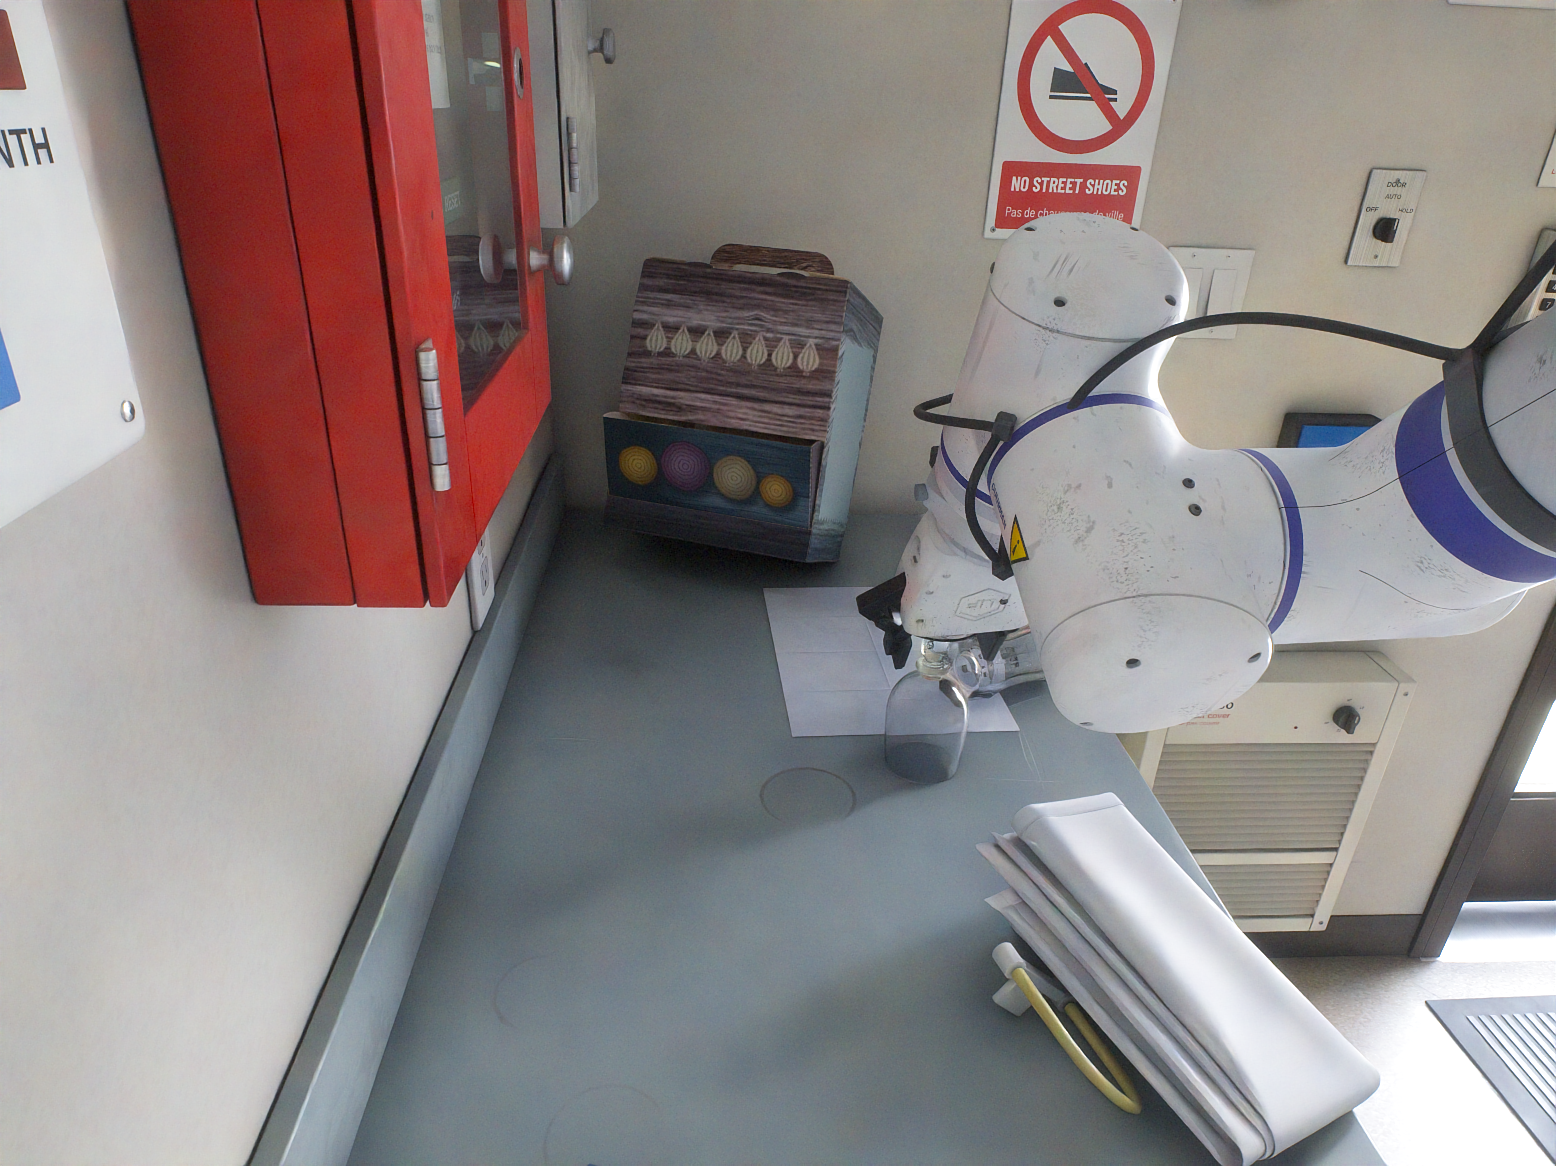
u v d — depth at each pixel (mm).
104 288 261
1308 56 1200
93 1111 334
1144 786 850
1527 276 368
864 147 1213
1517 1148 1546
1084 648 439
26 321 231
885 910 709
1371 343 1363
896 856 760
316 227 381
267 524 432
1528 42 1209
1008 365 517
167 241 376
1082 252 506
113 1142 346
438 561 444
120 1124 350
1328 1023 598
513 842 757
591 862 741
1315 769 1573
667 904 706
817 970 658
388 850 629
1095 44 1177
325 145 369
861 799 820
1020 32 1166
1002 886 735
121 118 346
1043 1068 598
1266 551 460
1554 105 1243
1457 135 1251
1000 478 515
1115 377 495
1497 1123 1583
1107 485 464
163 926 377
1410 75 1217
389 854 625
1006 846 683
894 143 1213
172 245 380
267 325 395
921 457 1394
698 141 1199
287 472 422
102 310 260
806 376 1066
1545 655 1597
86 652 329
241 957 441
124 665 350
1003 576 530
